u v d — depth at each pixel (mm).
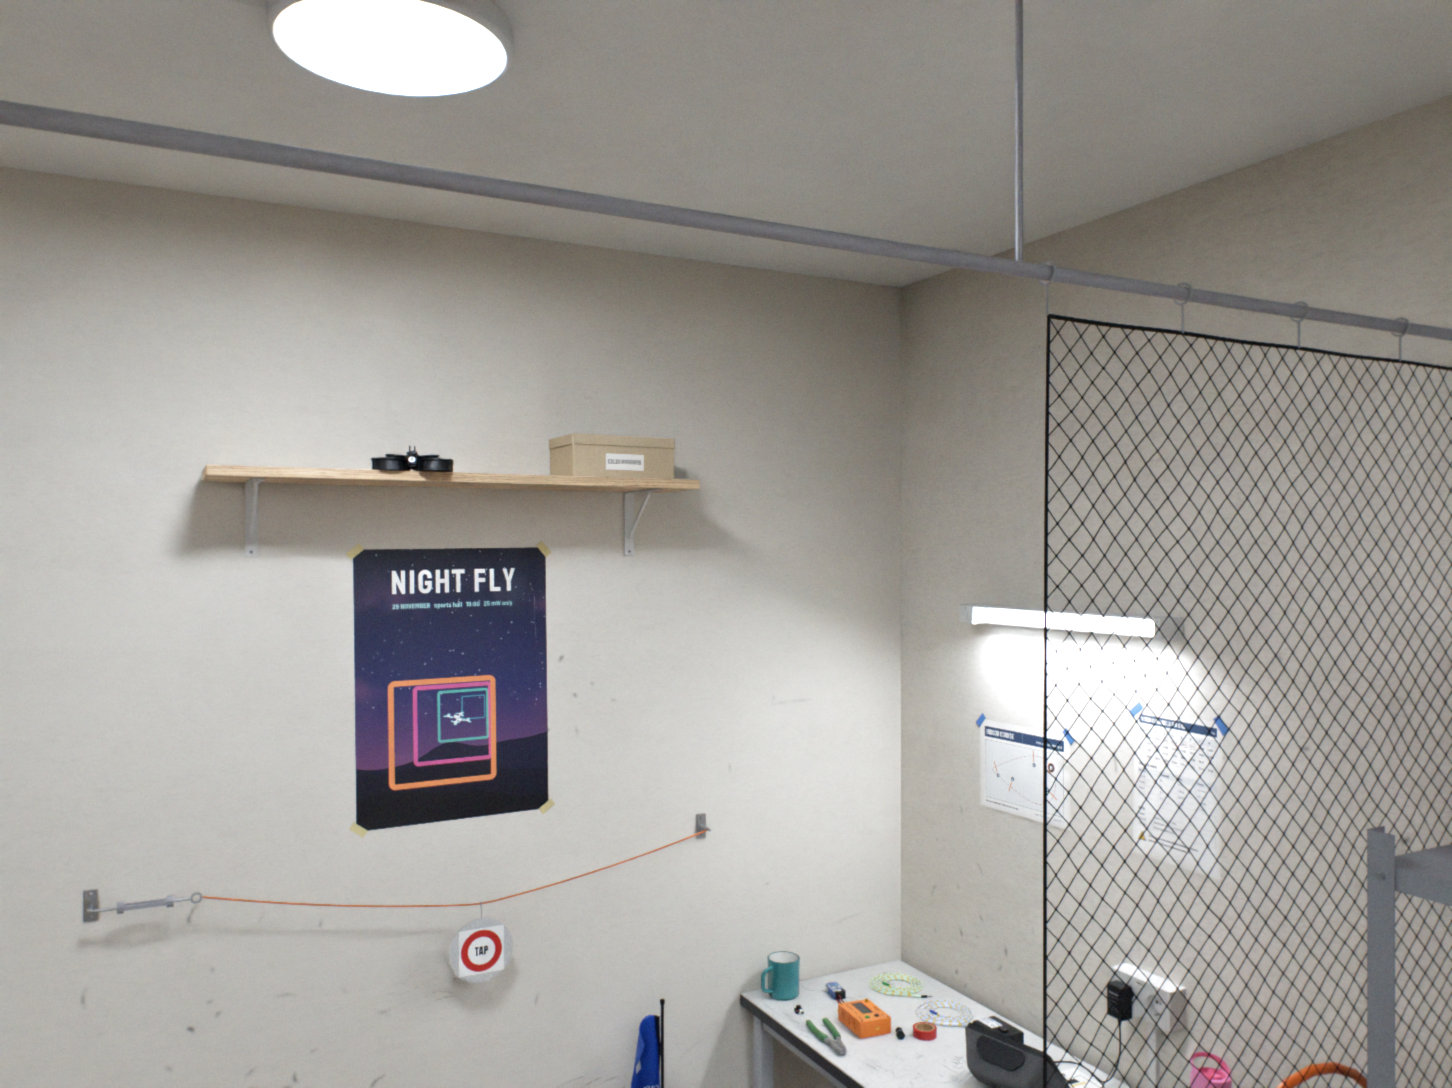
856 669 2898
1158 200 2205
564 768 2525
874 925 2923
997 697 2625
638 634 2611
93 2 1418
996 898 2628
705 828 2655
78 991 2080
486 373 2444
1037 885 2506
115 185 2111
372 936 2328
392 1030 2347
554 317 2517
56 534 2065
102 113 1780
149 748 2136
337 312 2298
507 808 2463
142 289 2132
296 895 2259
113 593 2108
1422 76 1642
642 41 1528
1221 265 2075
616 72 1627
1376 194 1812
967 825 2721
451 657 2405
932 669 2844
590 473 2375
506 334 2465
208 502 2185
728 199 2219
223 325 2198
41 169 2042
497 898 2452
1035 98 1722
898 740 2961
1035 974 2511
